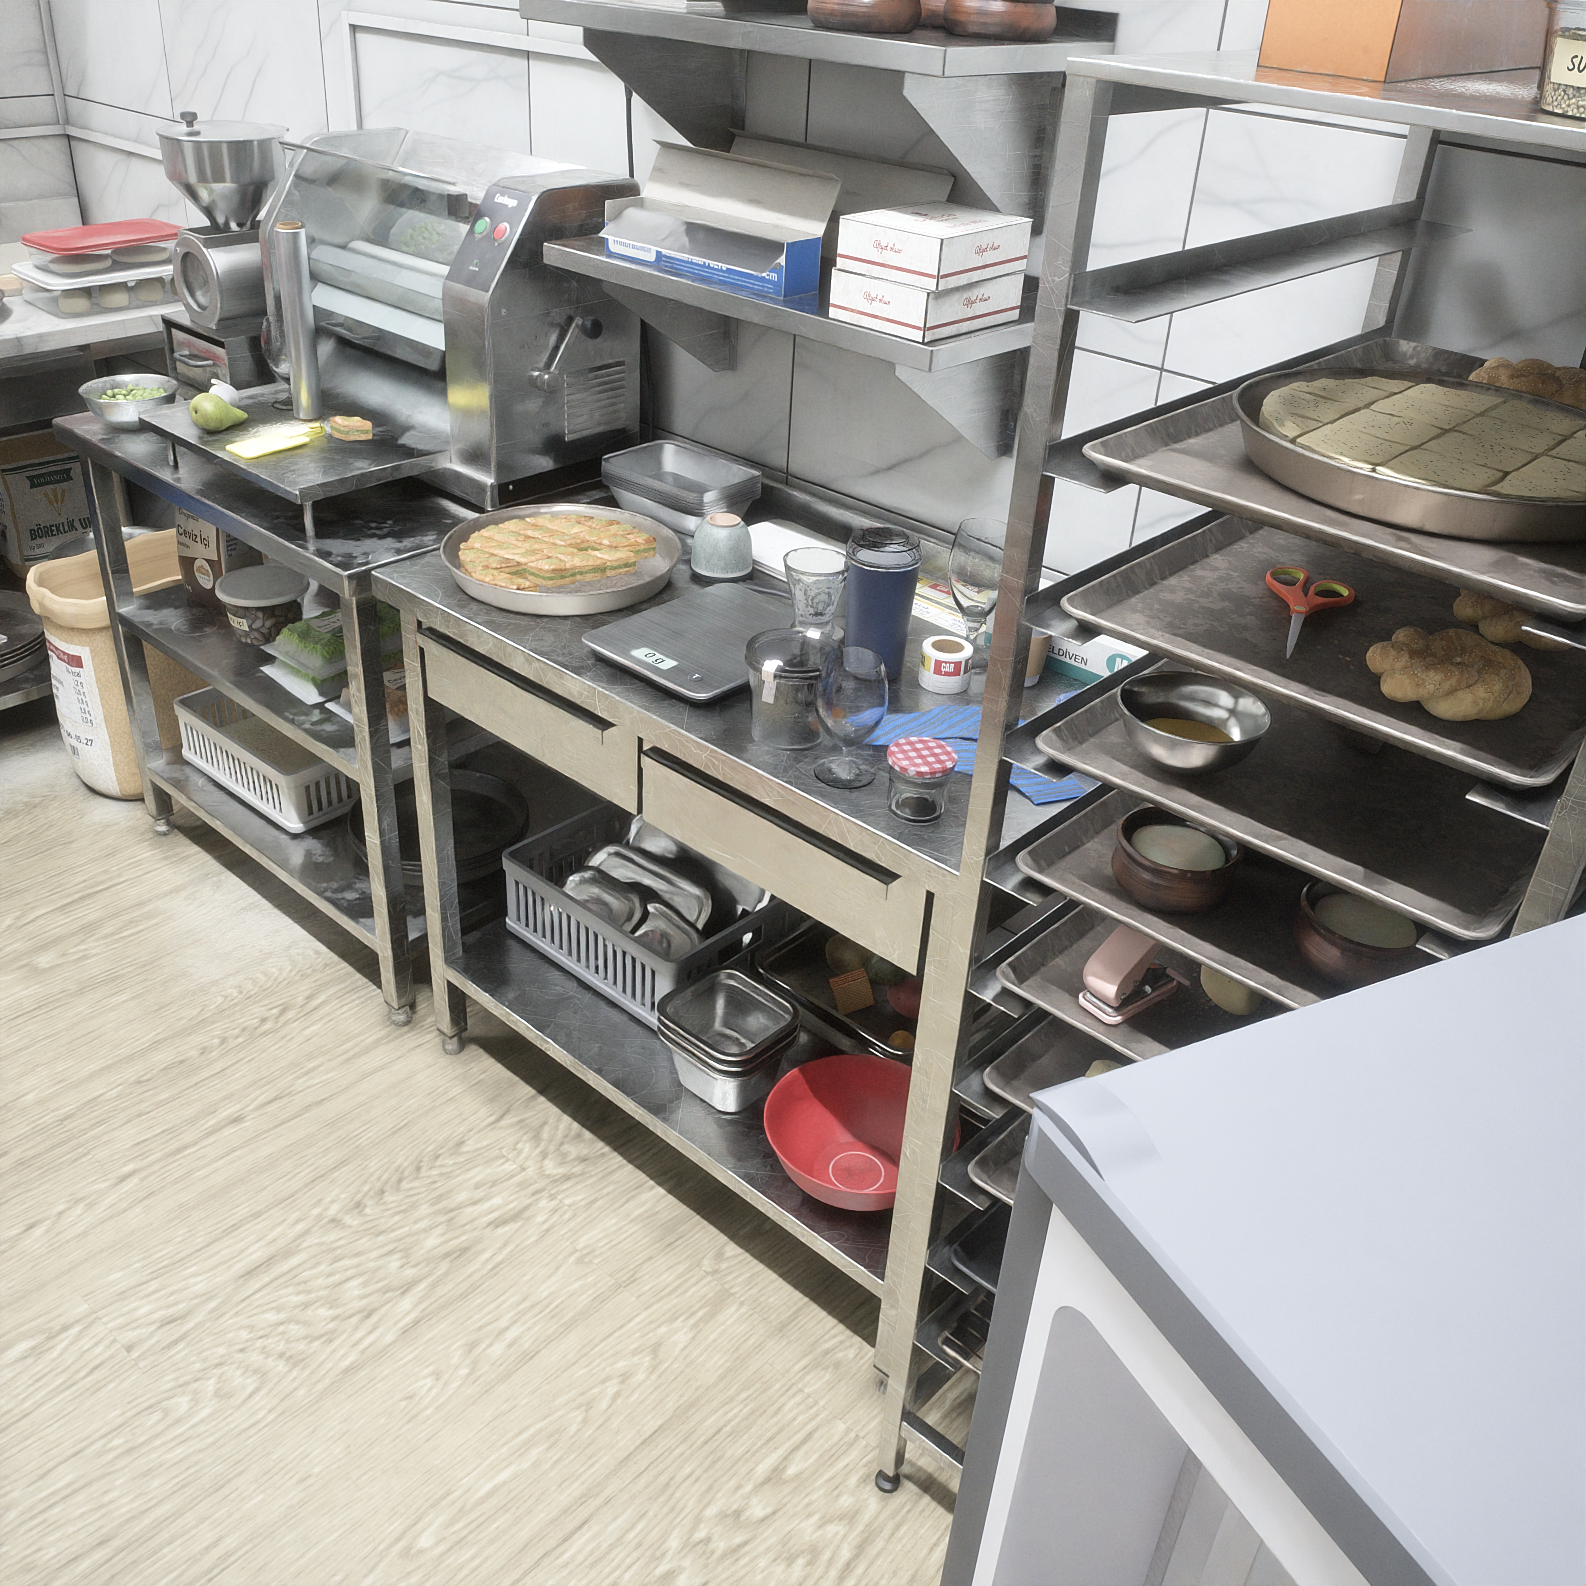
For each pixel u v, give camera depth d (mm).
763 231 1894
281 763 2814
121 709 2955
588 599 1929
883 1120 2079
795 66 2020
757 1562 1747
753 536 2182
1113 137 1751
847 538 2213
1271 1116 517
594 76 2278
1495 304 1533
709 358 2262
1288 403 1220
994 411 1956
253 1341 1970
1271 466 1154
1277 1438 423
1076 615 1199
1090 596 1242
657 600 2006
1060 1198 508
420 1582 1701
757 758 1657
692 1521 1787
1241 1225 473
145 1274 2052
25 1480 1776
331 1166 2246
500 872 2639
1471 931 1067
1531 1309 449
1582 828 967
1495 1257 466
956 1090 1485
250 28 2839
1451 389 1299
